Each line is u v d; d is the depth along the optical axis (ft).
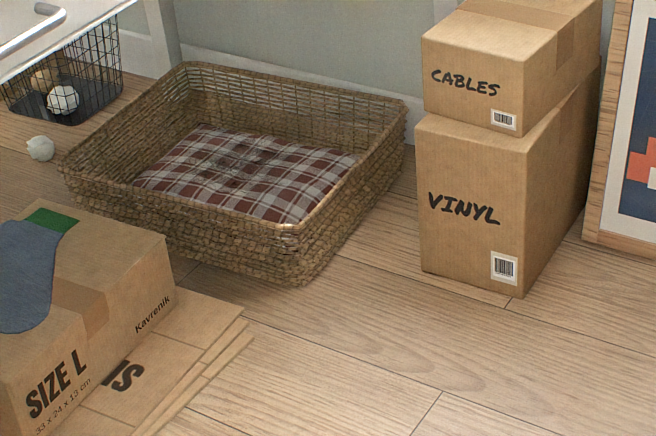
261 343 5.194
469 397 4.789
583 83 5.272
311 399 4.864
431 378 4.905
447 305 5.299
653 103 5.159
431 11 5.956
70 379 4.771
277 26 6.641
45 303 4.777
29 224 5.278
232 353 5.122
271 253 5.402
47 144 6.663
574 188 5.582
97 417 4.794
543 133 4.920
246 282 5.580
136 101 6.365
